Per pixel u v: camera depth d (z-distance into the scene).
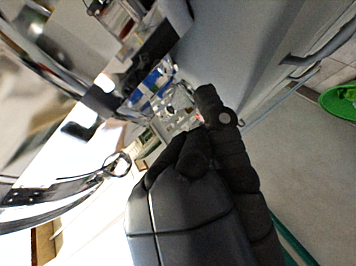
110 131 0.131
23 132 0.095
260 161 0.999
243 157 0.053
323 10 0.107
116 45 0.439
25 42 0.079
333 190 0.797
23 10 0.108
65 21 0.320
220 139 0.057
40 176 0.121
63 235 3.394
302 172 0.878
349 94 0.715
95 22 0.360
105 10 0.123
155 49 0.092
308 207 0.830
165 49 0.095
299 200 0.856
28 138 0.099
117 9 0.120
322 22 0.135
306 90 0.955
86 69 0.123
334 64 0.718
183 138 0.091
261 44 0.065
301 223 0.829
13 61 0.075
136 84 0.103
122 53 0.084
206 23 0.085
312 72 0.797
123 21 0.122
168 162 0.060
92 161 0.152
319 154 0.859
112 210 2.813
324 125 0.879
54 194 0.149
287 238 0.768
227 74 0.115
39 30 0.104
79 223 3.210
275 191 0.921
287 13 0.053
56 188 0.148
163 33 0.087
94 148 0.136
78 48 0.151
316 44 0.216
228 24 0.071
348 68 0.681
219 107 0.061
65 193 0.158
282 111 1.004
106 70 0.086
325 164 0.837
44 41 0.097
